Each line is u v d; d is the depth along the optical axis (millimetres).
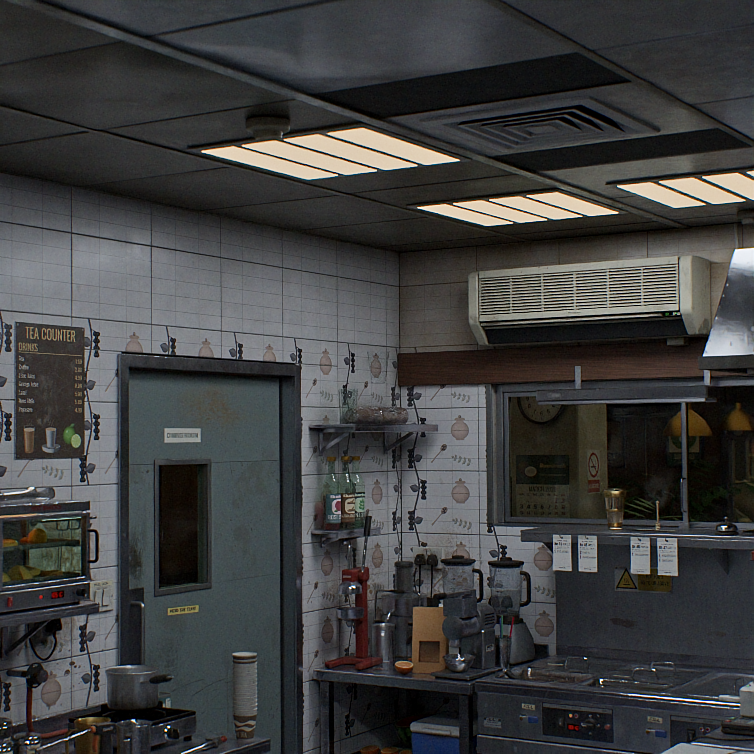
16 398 4394
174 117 3646
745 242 5533
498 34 2914
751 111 3641
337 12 2756
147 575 4966
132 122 3701
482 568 6091
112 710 4346
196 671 5176
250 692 4331
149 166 4293
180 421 5139
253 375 5566
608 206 5086
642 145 4085
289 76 3244
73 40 2944
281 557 5638
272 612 5575
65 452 4565
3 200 4377
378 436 6167
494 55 3074
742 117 3710
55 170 4347
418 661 5547
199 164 4275
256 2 2694
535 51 3049
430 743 5502
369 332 6130
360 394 6055
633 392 5481
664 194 4829
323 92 3425
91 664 4644
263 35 2904
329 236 5828
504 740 5197
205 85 3323
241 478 5432
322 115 3646
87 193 4689
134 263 4873
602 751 4998
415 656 5553
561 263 5940
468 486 6138
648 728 4914
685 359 5624
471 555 6120
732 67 3200
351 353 6005
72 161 4206
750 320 4875
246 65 3148
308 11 2752
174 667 5074
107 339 4749
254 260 5449
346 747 5889
